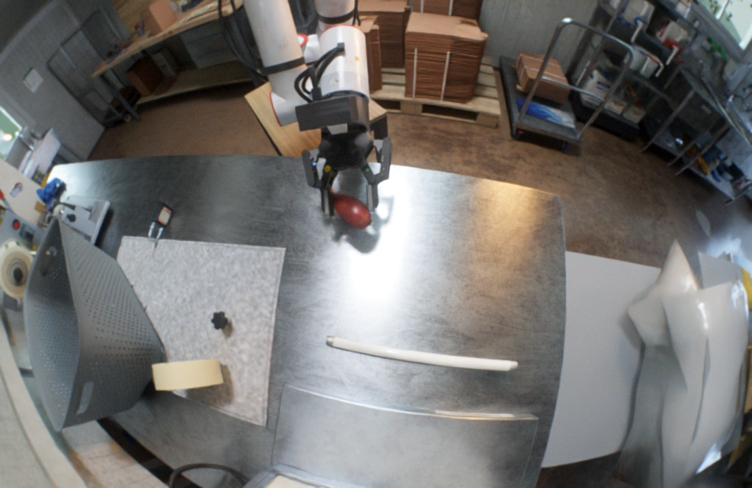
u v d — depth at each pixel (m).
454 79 1.380
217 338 0.376
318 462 0.282
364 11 1.296
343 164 0.368
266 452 0.309
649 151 1.567
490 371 0.344
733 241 1.141
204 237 0.450
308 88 0.432
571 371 0.508
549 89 1.408
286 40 0.354
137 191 0.517
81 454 0.154
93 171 0.592
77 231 0.425
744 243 1.095
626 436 0.399
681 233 1.263
